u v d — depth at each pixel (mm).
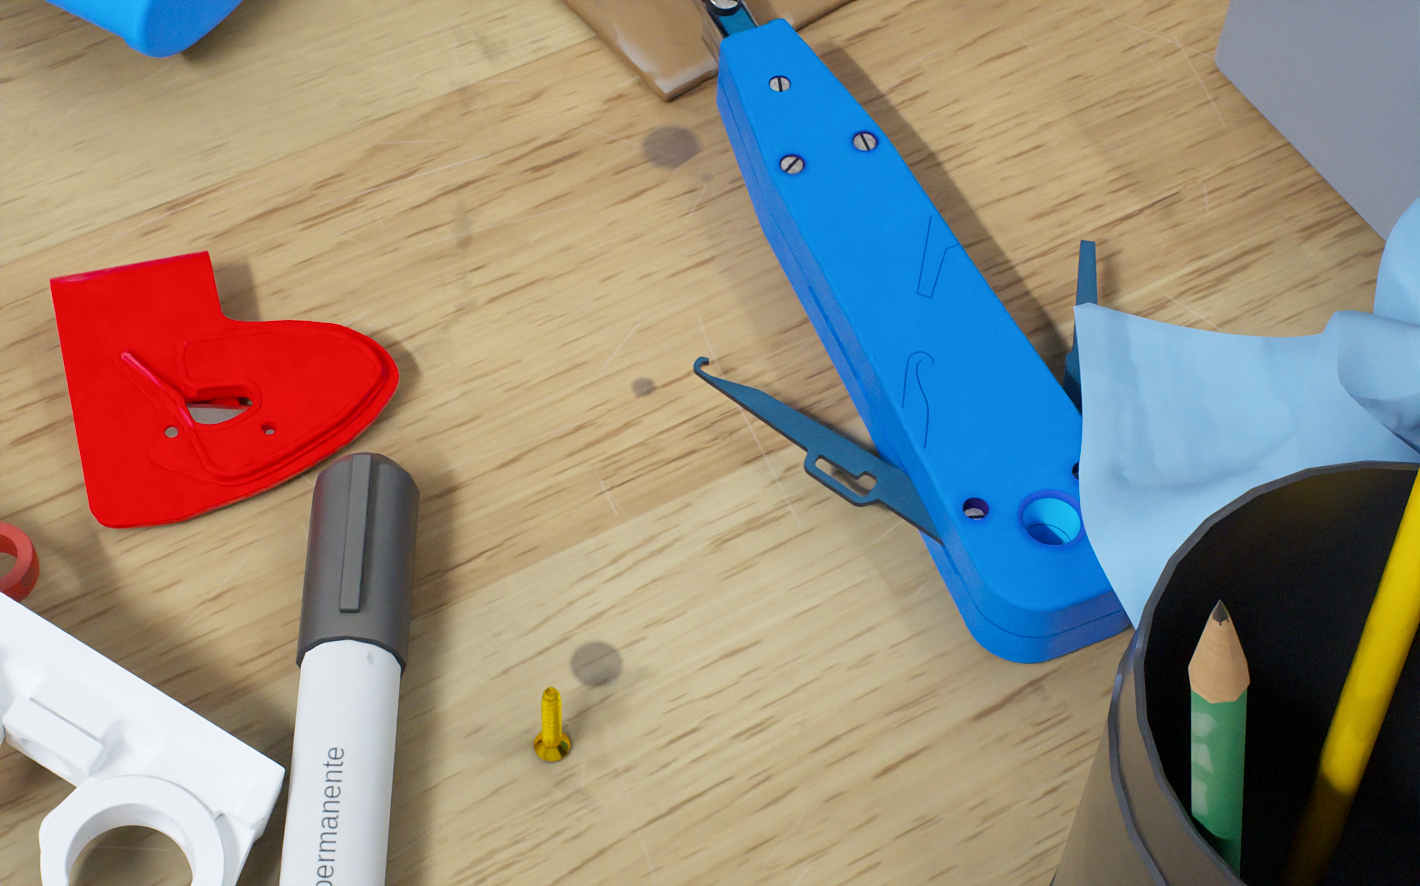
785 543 485
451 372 504
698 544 484
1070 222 532
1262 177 541
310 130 537
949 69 554
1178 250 529
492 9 559
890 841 451
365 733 440
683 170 535
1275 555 391
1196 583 383
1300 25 524
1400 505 384
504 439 495
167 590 473
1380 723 401
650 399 502
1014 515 467
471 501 487
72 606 471
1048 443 476
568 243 523
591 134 540
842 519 488
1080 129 546
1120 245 529
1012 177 538
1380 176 522
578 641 471
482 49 552
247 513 484
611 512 487
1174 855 348
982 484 470
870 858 449
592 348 509
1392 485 380
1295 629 411
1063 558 462
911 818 454
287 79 545
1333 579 400
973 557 462
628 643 471
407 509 469
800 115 519
